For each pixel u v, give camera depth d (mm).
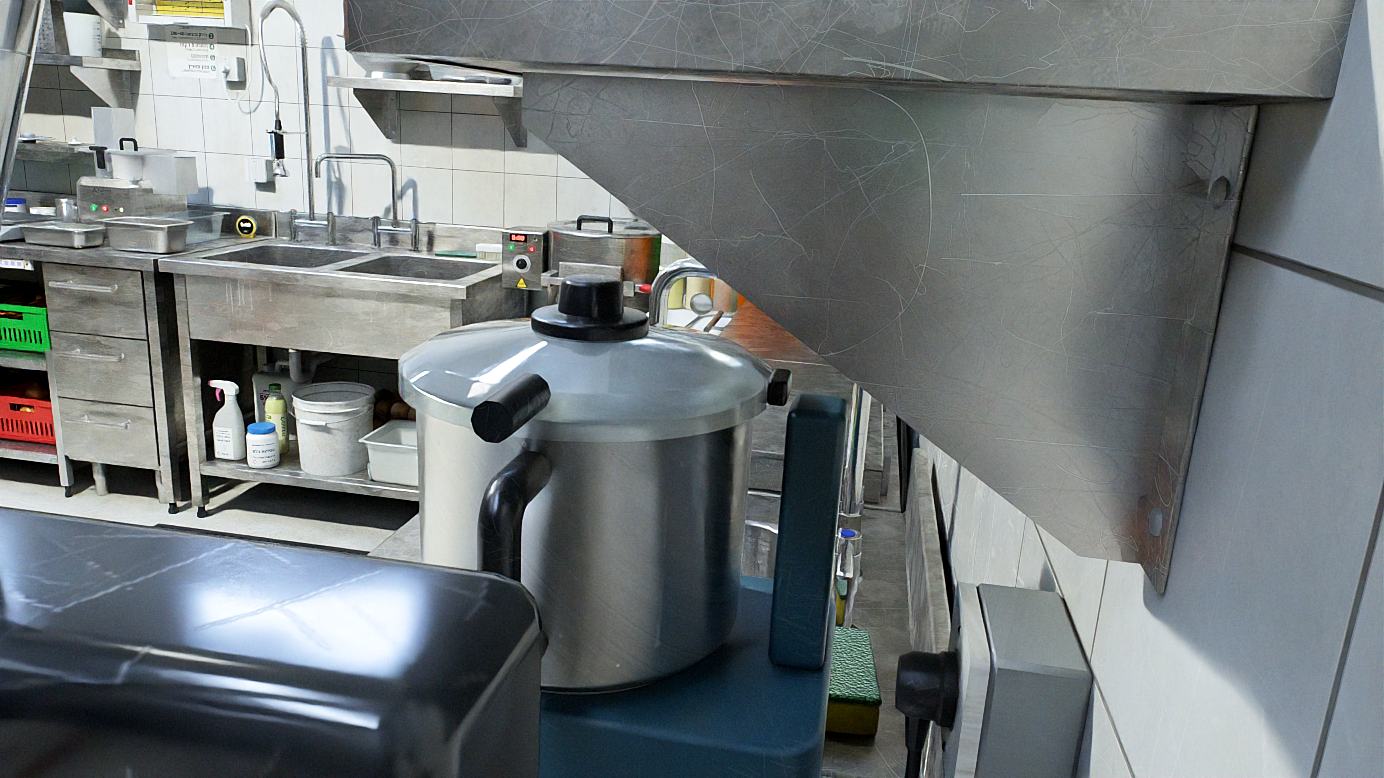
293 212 3664
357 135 3658
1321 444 251
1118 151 349
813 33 284
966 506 963
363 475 3352
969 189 361
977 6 274
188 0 3636
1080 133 350
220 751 167
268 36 3626
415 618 192
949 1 275
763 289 384
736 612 632
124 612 188
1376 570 220
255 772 167
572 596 538
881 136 362
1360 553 227
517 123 3503
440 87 3265
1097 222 356
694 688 586
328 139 3682
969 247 366
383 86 3299
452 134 3591
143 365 3316
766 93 366
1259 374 294
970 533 913
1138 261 356
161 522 3376
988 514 812
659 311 1081
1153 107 343
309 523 3432
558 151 385
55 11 3602
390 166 3550
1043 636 471
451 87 3258
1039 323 368
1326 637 239
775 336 2245
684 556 556
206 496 3421
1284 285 283
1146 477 375
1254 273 306
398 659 177
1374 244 235
